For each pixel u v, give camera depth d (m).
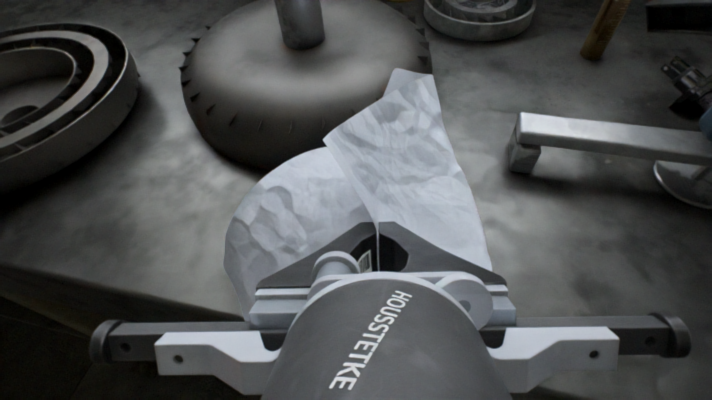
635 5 0.510
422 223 0.222
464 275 0.096
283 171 0.247
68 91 0.364
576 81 0.408
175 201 0.323
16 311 0.992
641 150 0.286
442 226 0.220
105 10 0.568
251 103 0.317
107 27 0.532
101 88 0.365
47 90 0.421
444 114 0.382
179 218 0.311
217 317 0.259
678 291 0.255
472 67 0.433
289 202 0.235
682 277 0.261
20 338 1.144
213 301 0.264
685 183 0.308
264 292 0.119
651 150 0.284
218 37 0.383
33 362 1.097
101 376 1.065
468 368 0.062
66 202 0.328
